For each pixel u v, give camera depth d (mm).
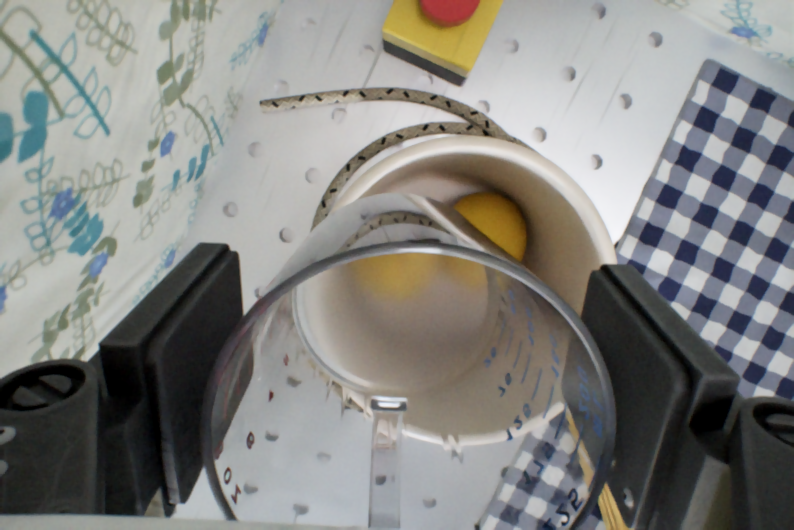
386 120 419
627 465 84
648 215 427
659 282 433
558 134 420
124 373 70
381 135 420
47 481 50
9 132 198
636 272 98
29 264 245
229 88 381
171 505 82
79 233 275
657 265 431
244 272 433
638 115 418
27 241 236
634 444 82
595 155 429
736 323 437
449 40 360
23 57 189
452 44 360
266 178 424
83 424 58
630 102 420
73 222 265
